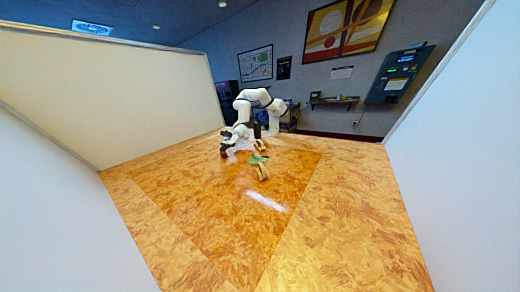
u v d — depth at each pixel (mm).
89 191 487
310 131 2897
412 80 1528
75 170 568
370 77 1882
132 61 825
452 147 358
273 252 353
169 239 413
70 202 332
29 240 180
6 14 1771
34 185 284
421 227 351
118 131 882
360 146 851
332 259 328
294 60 2251
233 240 391
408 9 1409
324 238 374
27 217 207
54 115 667
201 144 1154
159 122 1062
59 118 682
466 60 440
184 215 489
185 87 1133
